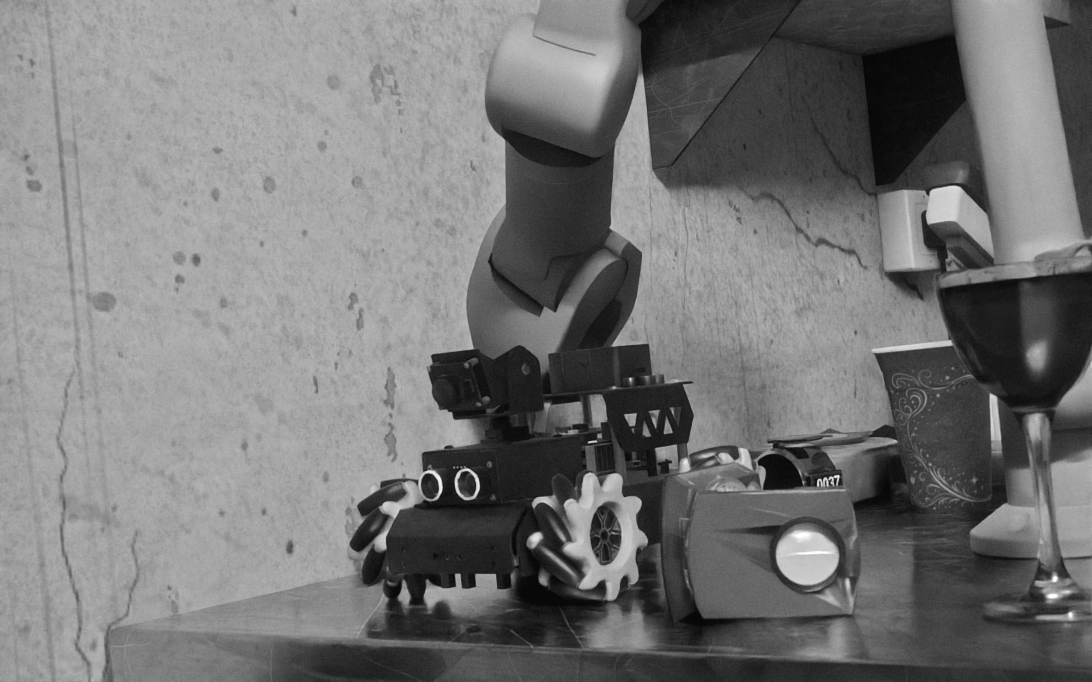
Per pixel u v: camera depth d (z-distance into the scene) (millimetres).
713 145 1414
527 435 831
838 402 1551
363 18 1073
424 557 794
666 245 1339
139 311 904
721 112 1430
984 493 993
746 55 1267
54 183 868
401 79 1097
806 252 1529
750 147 1465
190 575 915
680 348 1340
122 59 912
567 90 839
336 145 1042
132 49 918
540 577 757
